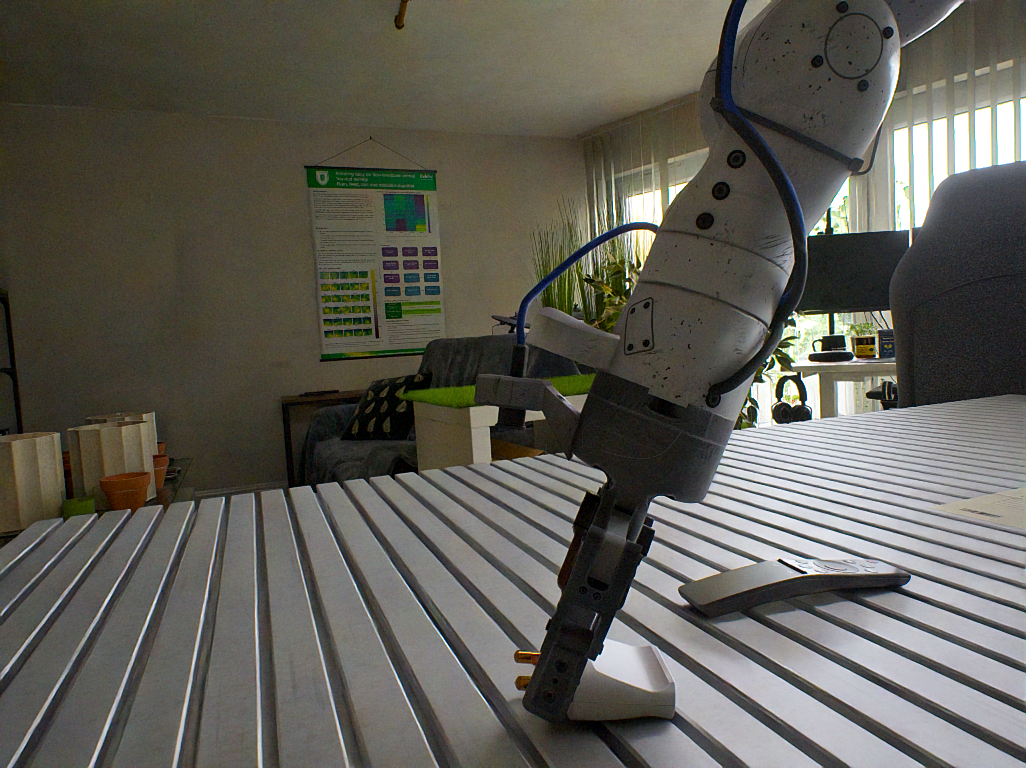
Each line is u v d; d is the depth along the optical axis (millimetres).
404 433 3369
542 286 364
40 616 529
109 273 3845
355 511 808
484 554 633
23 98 3586
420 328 4532
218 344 4073
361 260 4368
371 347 4414
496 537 667
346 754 345
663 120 4302
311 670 413
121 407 3893
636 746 318
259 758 327
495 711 377
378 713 360
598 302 2767
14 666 454
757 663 402
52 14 2748
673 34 3286
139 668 456
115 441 2320
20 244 3681
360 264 4367
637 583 526
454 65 3497
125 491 2193
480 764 311
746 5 3032
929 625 423
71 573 634
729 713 340
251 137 4098
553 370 2327
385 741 334
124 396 3897
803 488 788
